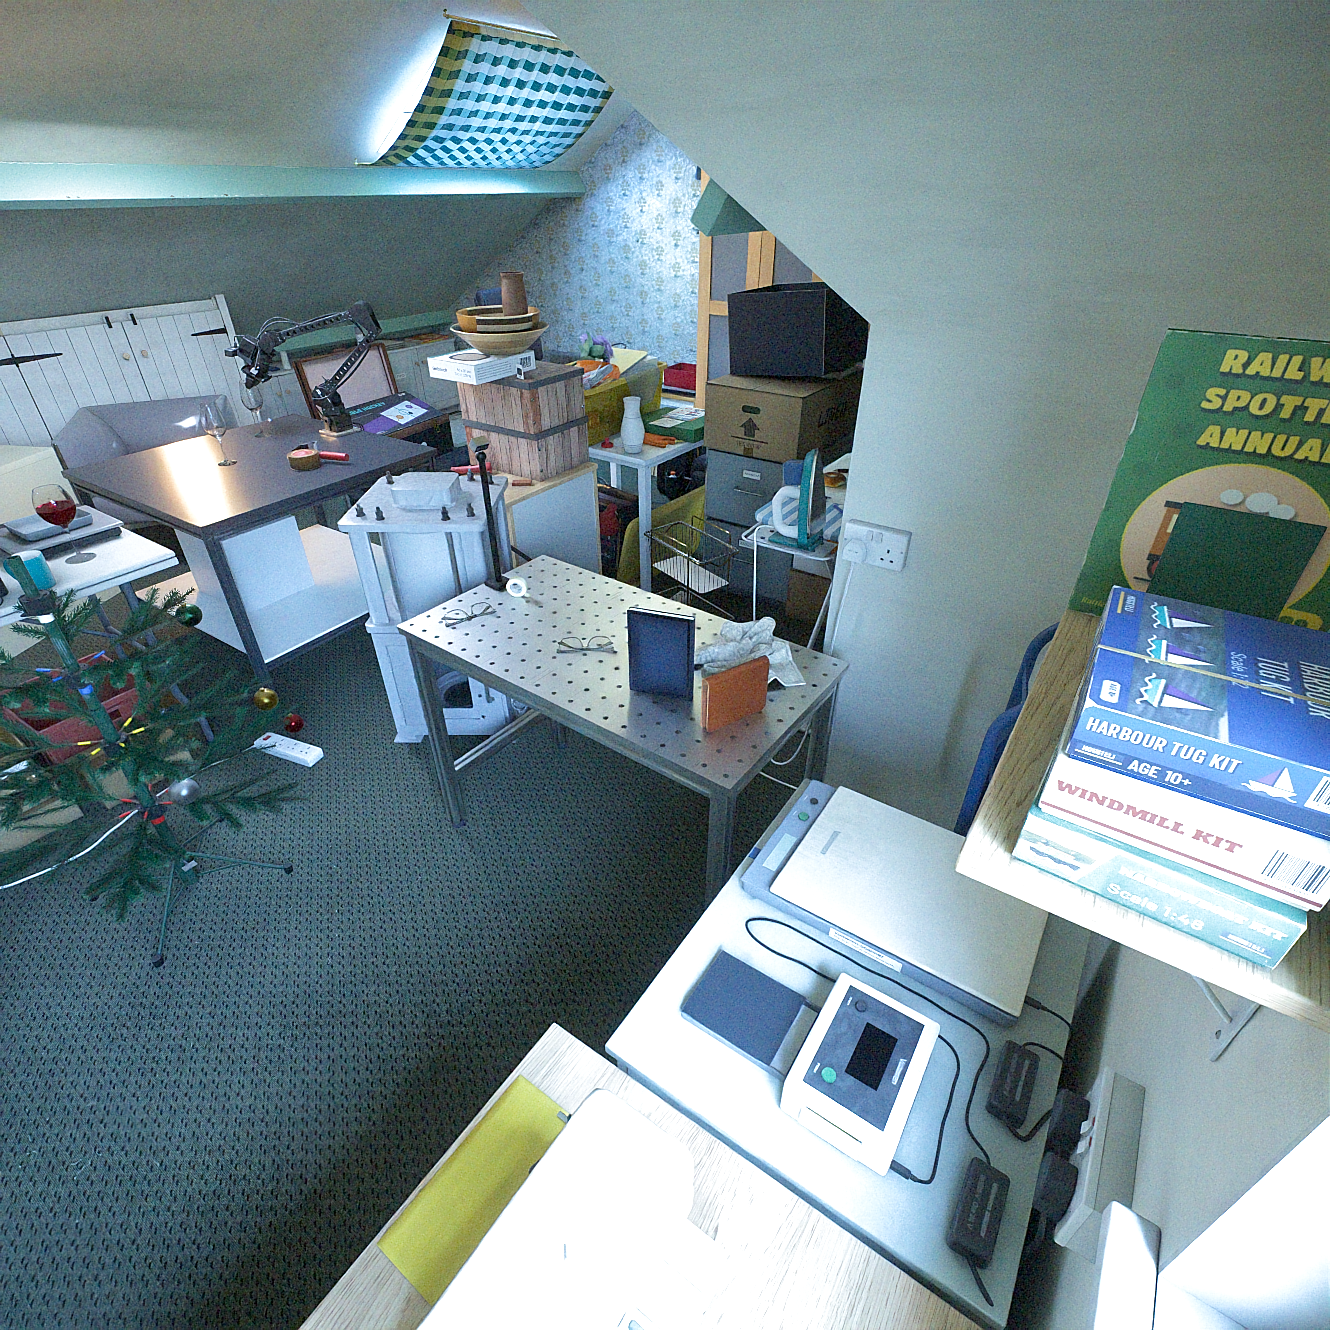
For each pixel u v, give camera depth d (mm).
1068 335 1290
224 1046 1705
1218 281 1147
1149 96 1094
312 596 3077
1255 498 663
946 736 1819
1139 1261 540
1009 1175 835
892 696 1854
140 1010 1779
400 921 1993
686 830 2272
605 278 5174
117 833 2263
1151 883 450
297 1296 1322
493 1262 538
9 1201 1445
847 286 1458
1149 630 502
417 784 2446
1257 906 419
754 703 1552
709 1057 948
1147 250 1177
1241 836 413
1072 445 1366
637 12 1441
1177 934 455
